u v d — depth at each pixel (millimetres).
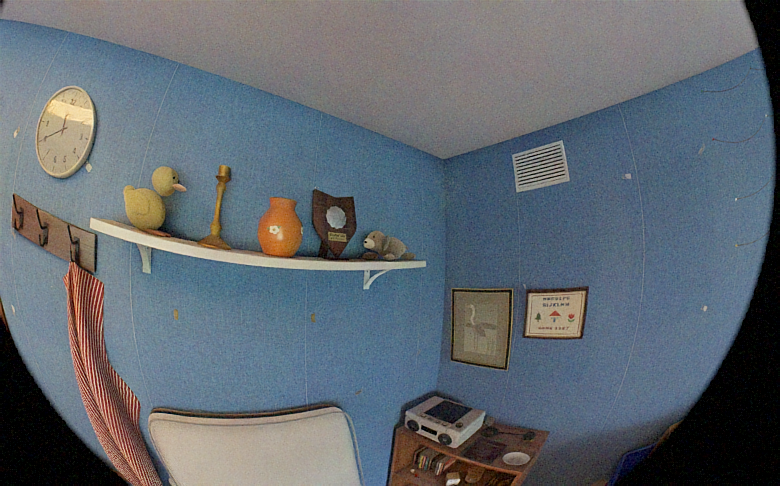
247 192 669
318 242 774
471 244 1062
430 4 453
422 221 1102
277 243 563
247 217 652
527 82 654
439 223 1175
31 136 187
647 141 522
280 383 543
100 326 254
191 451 185
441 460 537
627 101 604
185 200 546
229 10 448
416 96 787
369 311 821
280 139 773
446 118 908
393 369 807
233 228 618
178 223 519
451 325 976
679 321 207
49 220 217
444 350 976
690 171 341
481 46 551
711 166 246
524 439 391
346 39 565
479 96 757
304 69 674
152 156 503
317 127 872
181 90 586
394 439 677
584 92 637
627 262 504
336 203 768
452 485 370
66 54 284
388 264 715
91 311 245
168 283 454
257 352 543
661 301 323
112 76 428
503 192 1004
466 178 1175
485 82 685
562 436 326
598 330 496
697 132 316
